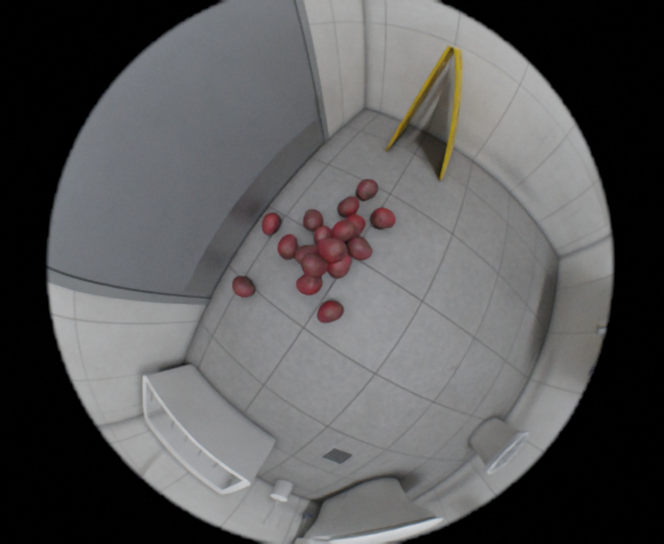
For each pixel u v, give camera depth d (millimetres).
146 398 286
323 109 544
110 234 160
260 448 391
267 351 579
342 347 559
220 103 242
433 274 572
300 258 563
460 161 651
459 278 556
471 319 520
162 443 222
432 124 630
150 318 359
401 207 631
